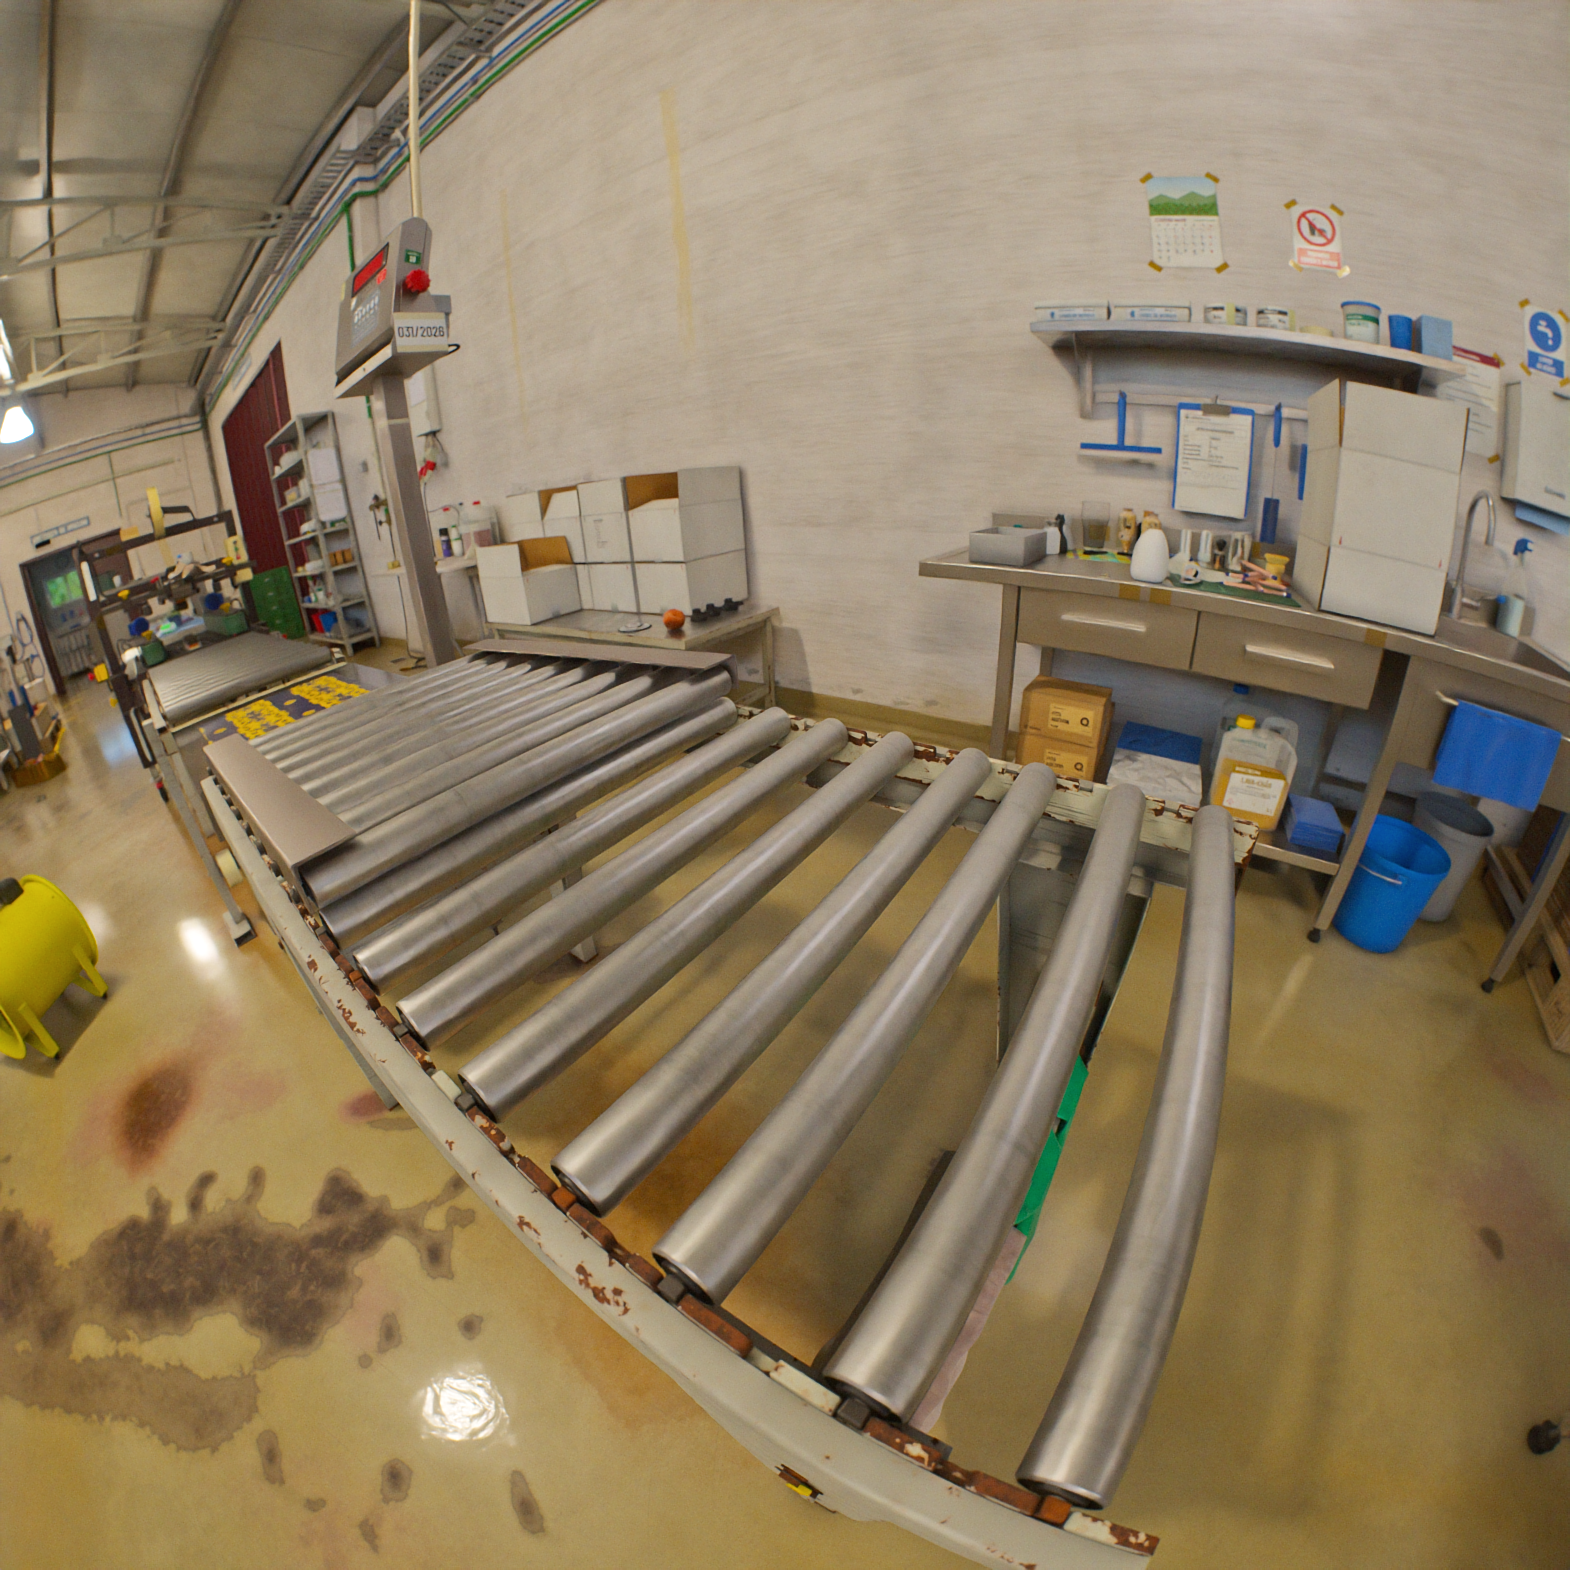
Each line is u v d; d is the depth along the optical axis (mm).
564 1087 1133
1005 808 528
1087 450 1603
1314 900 1344
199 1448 422
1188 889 423
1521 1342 283
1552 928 828
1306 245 961
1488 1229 479
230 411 6282
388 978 413
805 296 1951
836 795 575
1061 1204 829
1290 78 678
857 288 1832
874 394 1991
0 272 1780
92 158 1758
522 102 2111
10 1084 941
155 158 2171
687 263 2142
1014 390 1708
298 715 1160
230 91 1891
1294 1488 322
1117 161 1153
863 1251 814
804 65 1452
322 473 4330
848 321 1912
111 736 3926
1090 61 995
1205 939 355
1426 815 1135
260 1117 1023
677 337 2340
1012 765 644
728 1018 347
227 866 1502
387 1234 836
